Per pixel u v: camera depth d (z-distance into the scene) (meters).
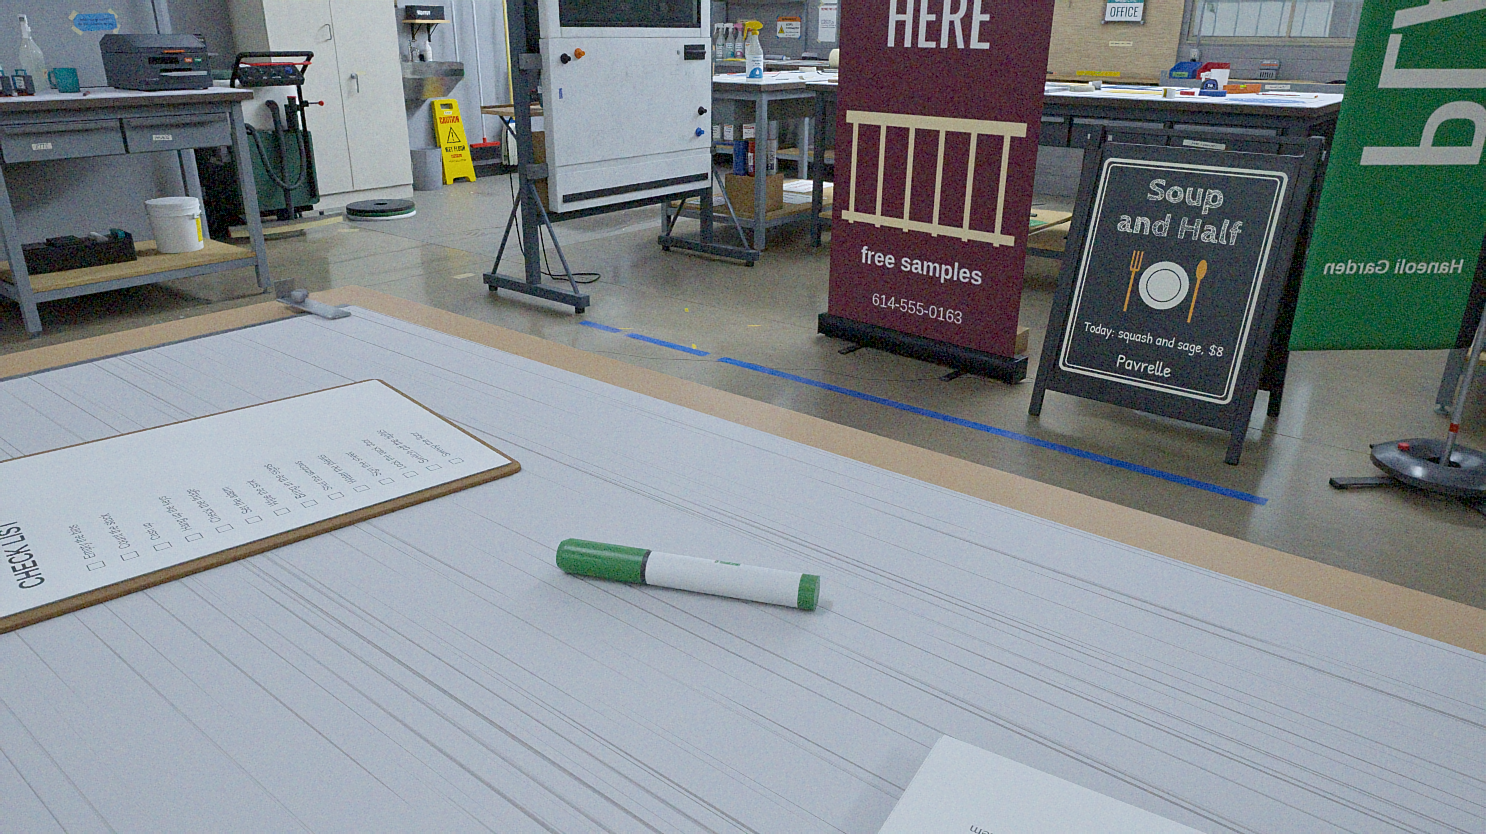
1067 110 4.447
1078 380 3.123
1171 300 2.959
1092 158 3.077
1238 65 6.475
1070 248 3.126
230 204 5.644
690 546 0.544
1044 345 3.184
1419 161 2.424
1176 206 2.944
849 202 3.786
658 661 0.446
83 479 0.608
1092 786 0.374
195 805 0.362
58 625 0.469
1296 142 2.754
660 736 0.399
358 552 0.535
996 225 3.390
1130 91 4.618
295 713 0.410
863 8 3.527
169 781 0.373
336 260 5.261
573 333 4.046
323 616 0.477
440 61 7.457
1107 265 3.070
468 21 7.736
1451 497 2.679
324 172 6.639
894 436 3.051
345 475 0.616
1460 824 0.357
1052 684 0.432
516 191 7.481
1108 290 3.070
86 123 3.854
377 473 0.619
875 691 0.427
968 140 3.380
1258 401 3.361
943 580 0.513
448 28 7.615
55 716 0.407
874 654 0.452
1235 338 2.856
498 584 0.506
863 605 0.490
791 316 4.306
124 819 0.355
